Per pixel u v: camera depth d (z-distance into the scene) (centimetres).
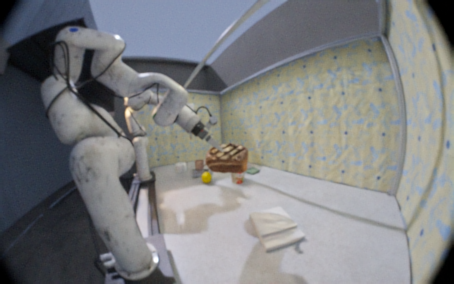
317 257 20.1
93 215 12.8
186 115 42.2
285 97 88.2
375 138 36.2
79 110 13.2
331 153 62.1
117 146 19.2
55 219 66.5
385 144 30.7
